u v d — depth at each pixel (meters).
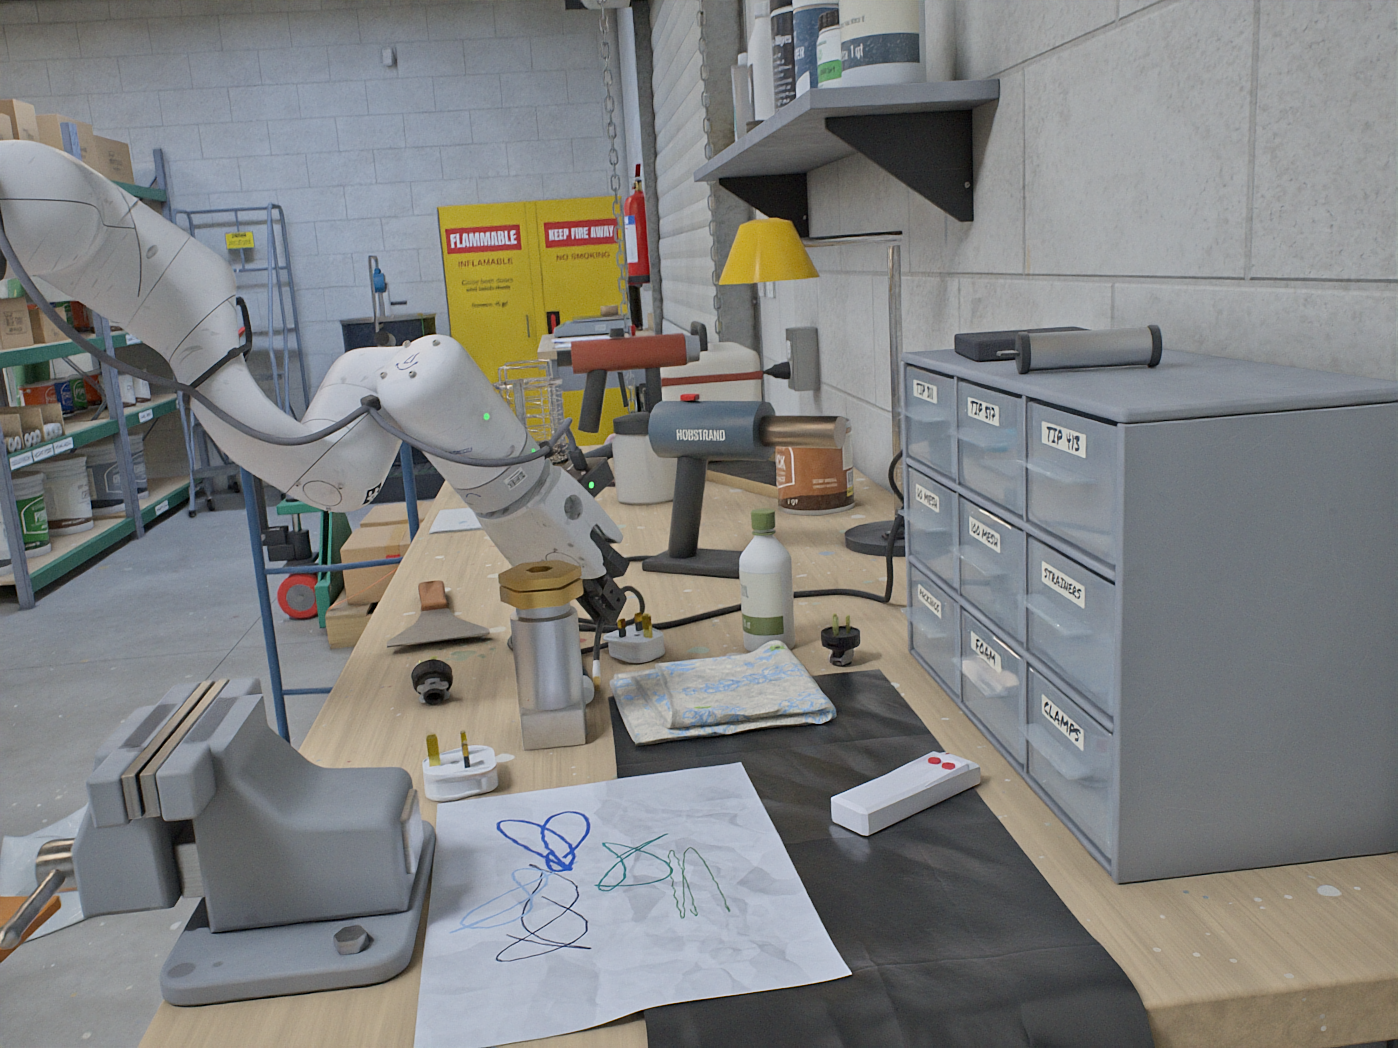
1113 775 0.667
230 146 7.277
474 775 0.836
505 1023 0.588
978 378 0.834
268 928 0.662
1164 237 0.924
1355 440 0.634
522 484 0.946
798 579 1.348
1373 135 0.679
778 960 0.621
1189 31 0.863
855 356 1.956
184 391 0.843
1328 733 0.670
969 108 1.309
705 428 1.348
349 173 7.380
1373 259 0.688
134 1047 2.057
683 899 0.689
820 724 0.930
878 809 0.750
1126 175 0.977
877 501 1.732
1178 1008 0.573
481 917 0.685
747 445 1.329
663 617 1.239
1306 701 0.664
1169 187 0.910
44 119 5.965
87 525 6.019
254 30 7.156
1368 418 0.632
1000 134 1.243
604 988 0.609
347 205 7.418
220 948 0.645
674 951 0.637
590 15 7.333
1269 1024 0.580
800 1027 0.563
